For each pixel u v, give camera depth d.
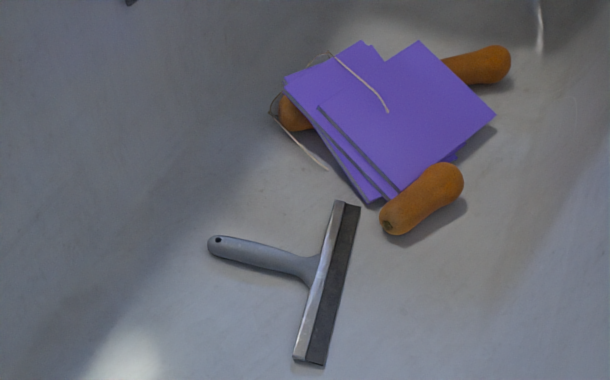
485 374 0.581
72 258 0.687
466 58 0.866
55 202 0.646
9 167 0.572
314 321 0.654
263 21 0.956
